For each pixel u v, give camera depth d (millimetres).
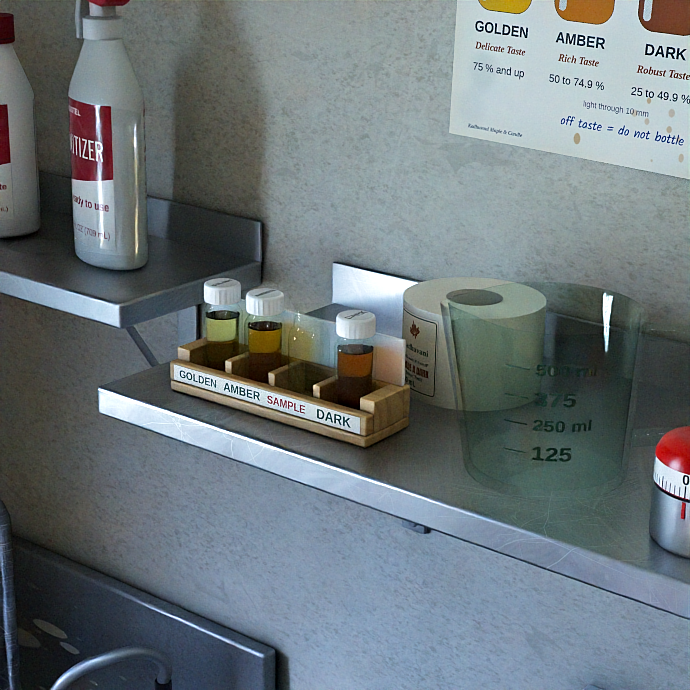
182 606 1507
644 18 1045
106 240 1273
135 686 1549
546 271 1145
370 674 1366
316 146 1255
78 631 1587
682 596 819
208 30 1299
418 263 1219
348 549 1345
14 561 1628
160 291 1233
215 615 1479
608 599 1183
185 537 1479
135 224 1271
